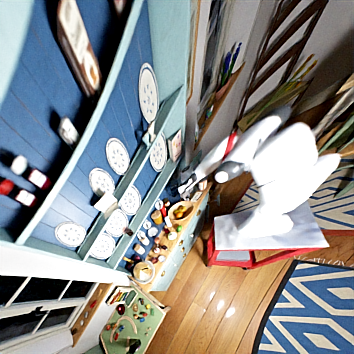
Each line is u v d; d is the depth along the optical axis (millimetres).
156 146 872
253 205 1468
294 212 709
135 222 924
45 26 434
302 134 400
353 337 905
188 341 1310
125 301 1455
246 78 1530
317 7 1295
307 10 1296
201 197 1050
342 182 1202
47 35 438
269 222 655
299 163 433
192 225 1222
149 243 1197
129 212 917
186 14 569
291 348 973
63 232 635
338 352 907
